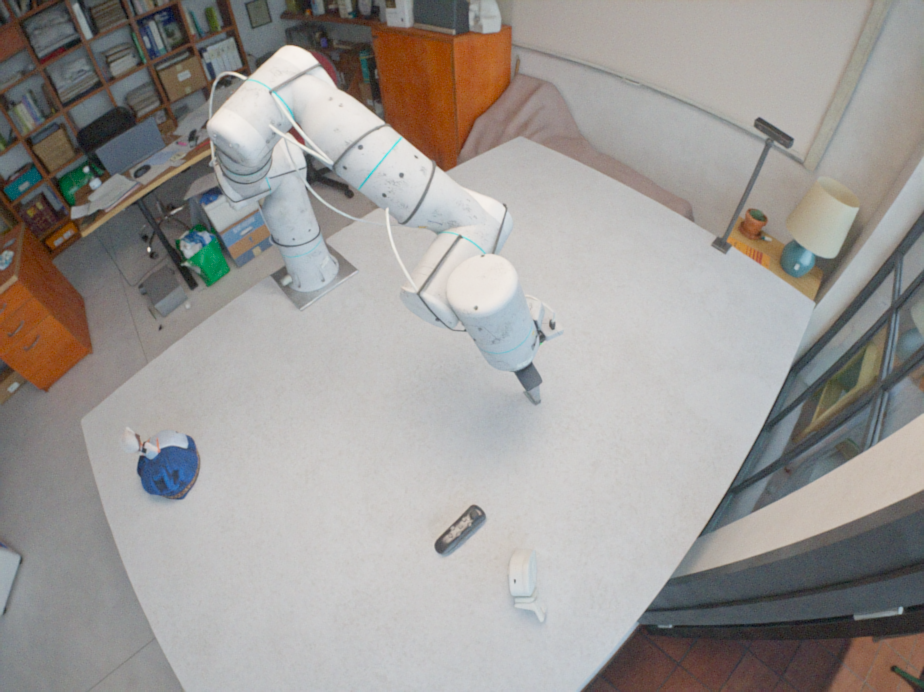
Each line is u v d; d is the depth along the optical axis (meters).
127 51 2.138
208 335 1.062
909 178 0.834
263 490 0.815
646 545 0.733
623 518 0.768
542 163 1.486
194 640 0.623
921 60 0.699
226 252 2.326
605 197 1.358
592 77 1.762
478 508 0.768
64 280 2.029
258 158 0.516
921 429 0.332
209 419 0.912
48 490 1.472
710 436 0.855
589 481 0.816
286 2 2.926
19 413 1.727
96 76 2.080
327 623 0.665
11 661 0.962
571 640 0.642
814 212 1.112
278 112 0.494
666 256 1.186
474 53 1.785
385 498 0.808
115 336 2.036
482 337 0.584
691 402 0.907
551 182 1.409
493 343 0.590
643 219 1.289
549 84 1.939
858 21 0.773
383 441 0.880
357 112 0.516
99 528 1.394
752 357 0.971
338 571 0.723
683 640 1.172
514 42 1.879
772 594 0.533
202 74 2.671
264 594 0.690
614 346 1.003
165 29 2.397
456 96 1.903
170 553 0.723
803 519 0.501
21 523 1.354
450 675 0.614
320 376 0.976
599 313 1.063
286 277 1.104
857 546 0.346
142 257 2.447
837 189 1.119
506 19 1.804
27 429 1.667
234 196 0.797
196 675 0.582
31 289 1.501
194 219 2.187
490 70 1.928
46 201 2.355
